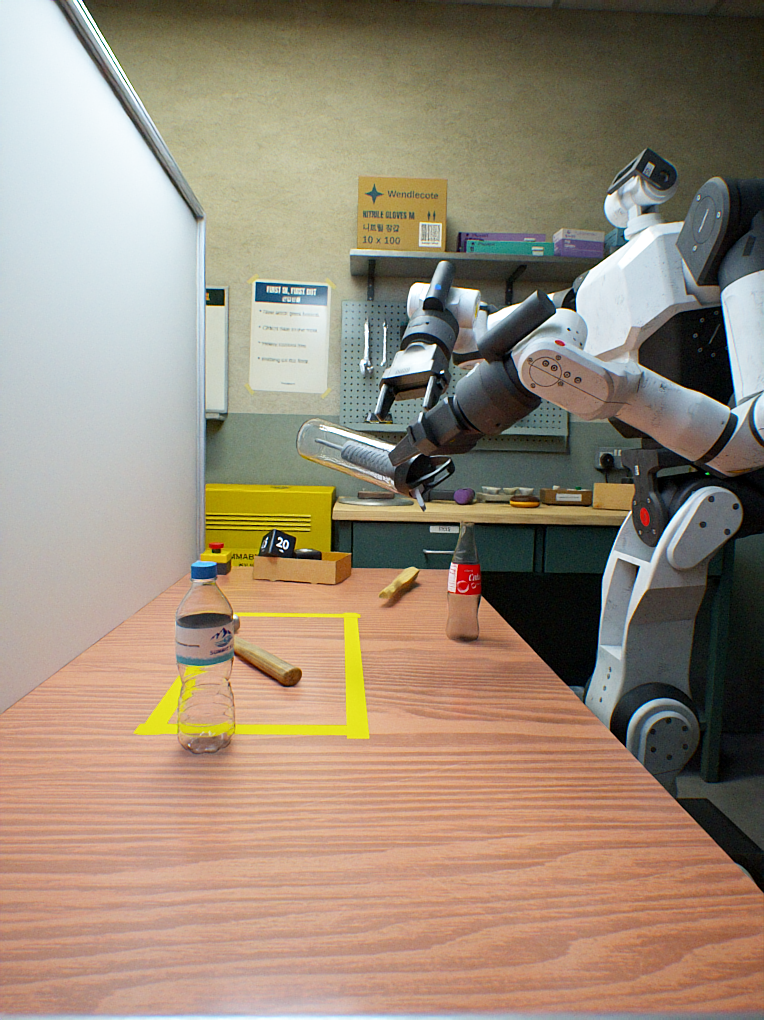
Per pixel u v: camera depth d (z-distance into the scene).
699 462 0.785
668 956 0.418
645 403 0.721
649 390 0.719
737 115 2.461
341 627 1.191
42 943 0.417
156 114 2.394
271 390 2.495
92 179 1.009
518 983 0.394
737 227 0.757
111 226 1.093
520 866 0.507
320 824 0.558
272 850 0.520
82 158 0.971
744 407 0.721
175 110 2.395
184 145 2.407
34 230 0.828
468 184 2.452
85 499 1.007
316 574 1.576
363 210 2.206
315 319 2.477
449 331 1.060
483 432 0.811
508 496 2.324
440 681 0.919
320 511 2.166
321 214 2.445
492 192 2.458
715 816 1.881
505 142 2.443
